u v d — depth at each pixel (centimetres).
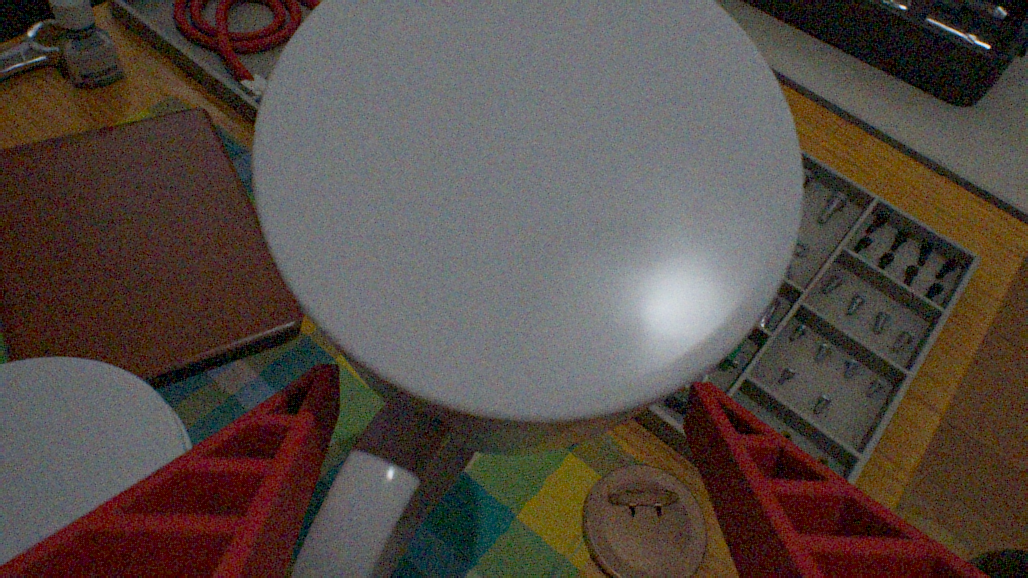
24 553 8.6
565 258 11.3
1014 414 156.5
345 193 11.3
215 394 35.6
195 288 37.1
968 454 149.2
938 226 50.1
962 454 149.0
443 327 10.8
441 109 11.9
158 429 22.6
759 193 12.0
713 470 12.8
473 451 17.5
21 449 21.7
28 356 33.8
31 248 37.0
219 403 35.4
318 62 12.0
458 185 11.5
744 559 11.1
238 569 8.6
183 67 47.7
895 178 52.2
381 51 12.2
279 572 10.4
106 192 39.6
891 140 54.5
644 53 12.6
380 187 11.4
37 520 20.7
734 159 12.1
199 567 9.4
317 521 11.8
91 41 43.8
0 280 35.8
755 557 10.7
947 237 47.2
